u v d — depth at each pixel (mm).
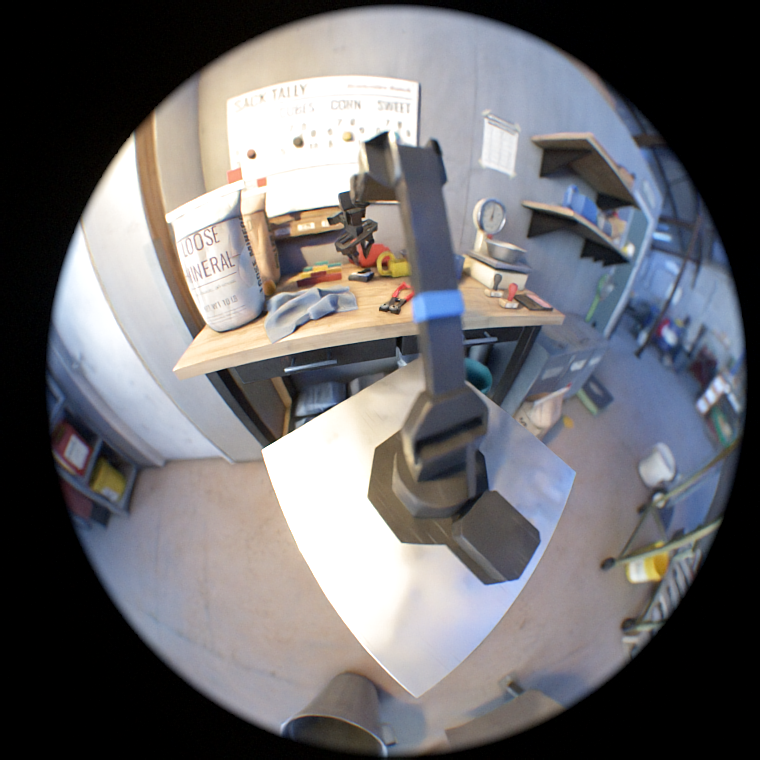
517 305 532
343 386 1193
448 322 171
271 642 379
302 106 304
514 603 548
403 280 648
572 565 601
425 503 209
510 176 644
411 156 121
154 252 245
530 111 361
